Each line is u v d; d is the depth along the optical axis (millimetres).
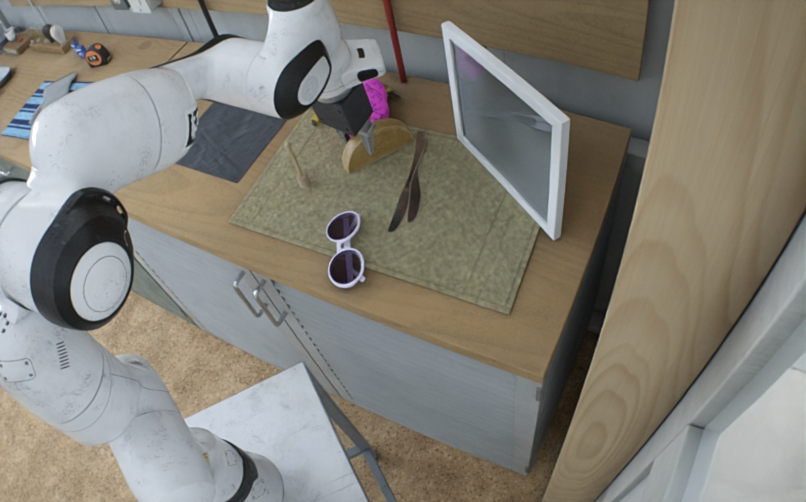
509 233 936
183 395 1837
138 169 511
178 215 1083
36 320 455
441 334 861
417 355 1028
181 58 688
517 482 1530
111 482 1682
